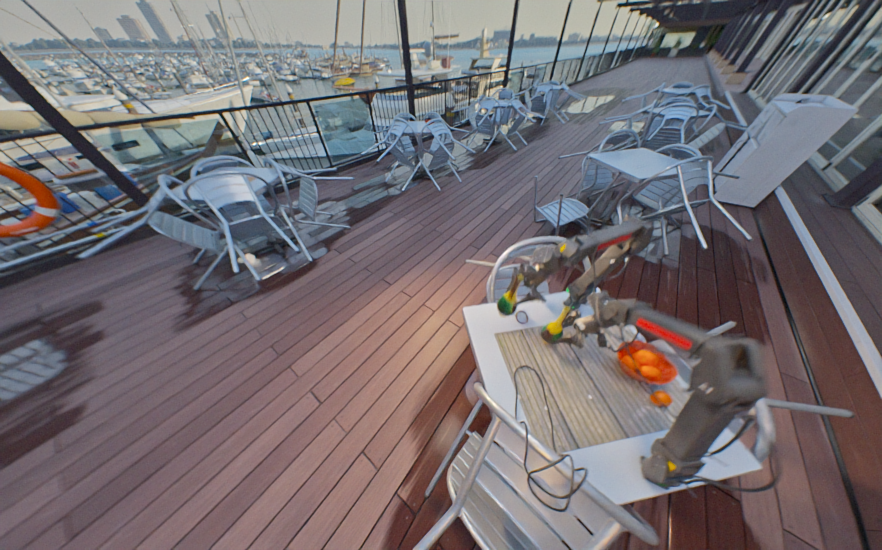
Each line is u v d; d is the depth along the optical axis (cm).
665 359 78.6
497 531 67.1
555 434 68.7
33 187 199.5
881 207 243.0
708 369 44.5
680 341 50.4
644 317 58.1
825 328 158.9
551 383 79.0
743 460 64.7
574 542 52.4
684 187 184.4
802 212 238.9
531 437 55.6
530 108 657.9
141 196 253.9
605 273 85.1
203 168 216.2
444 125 332.7
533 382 79.2
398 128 321.5
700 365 45.7
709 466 63.8
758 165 275.8
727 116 608.2
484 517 68.9
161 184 171.7
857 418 124.2
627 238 72.8
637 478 62.0
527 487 56.7
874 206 223.2
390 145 336.5
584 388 77.8
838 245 200.8
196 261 235.8
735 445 67.1
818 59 424.8
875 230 210.2
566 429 69.6
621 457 65.1
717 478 62.1
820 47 464.5
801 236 212.7
